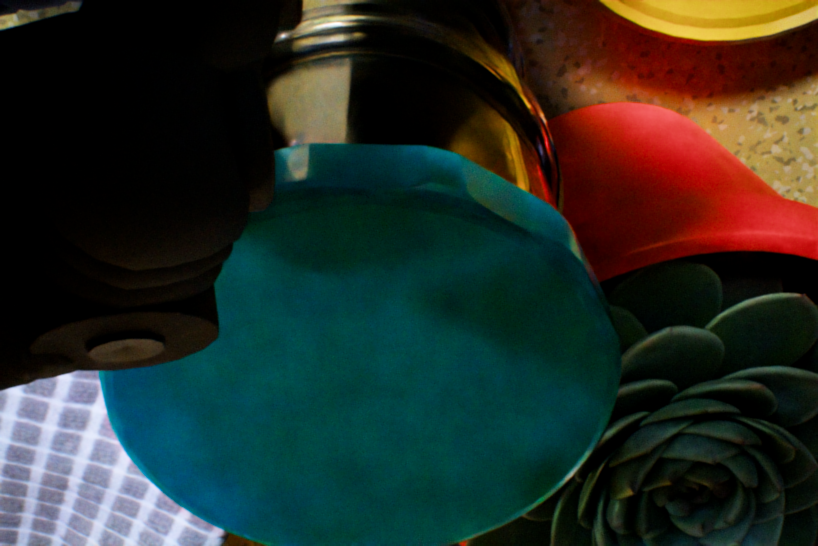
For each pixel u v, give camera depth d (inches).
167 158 2.05
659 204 7.91
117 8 2.39
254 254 4.59
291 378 5.11
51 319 2.52
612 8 9.44
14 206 2.67
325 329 4.90
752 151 11.57
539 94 10.93
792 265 8.37
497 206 4.63
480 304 4.85
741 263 7.95
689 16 9.61
